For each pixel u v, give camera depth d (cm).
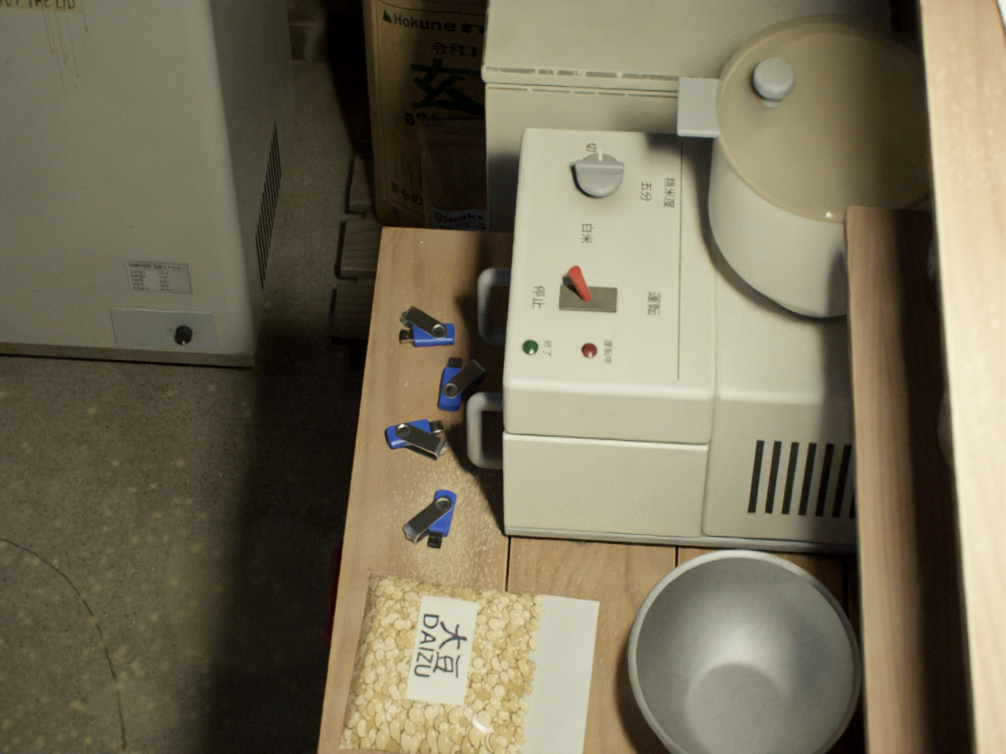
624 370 173.9
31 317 295.1
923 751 126.1
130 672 275.7
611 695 179.9
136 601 281.9
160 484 292.7
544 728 177.8
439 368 200.1
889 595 132.4
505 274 191.3
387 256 208.1
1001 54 114.7
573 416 175.6
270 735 270.3
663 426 175.7
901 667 129.4
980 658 93.2
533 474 181.5
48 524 289.1
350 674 181.2
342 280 313.6
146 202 277.2
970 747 126.3
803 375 173.4
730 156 166.3
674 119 205.9
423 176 277.5
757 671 180.6
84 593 282.7
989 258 106.4
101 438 297.3
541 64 203.3
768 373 173.5
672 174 186.3
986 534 96.9
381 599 182.3
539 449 179.0
